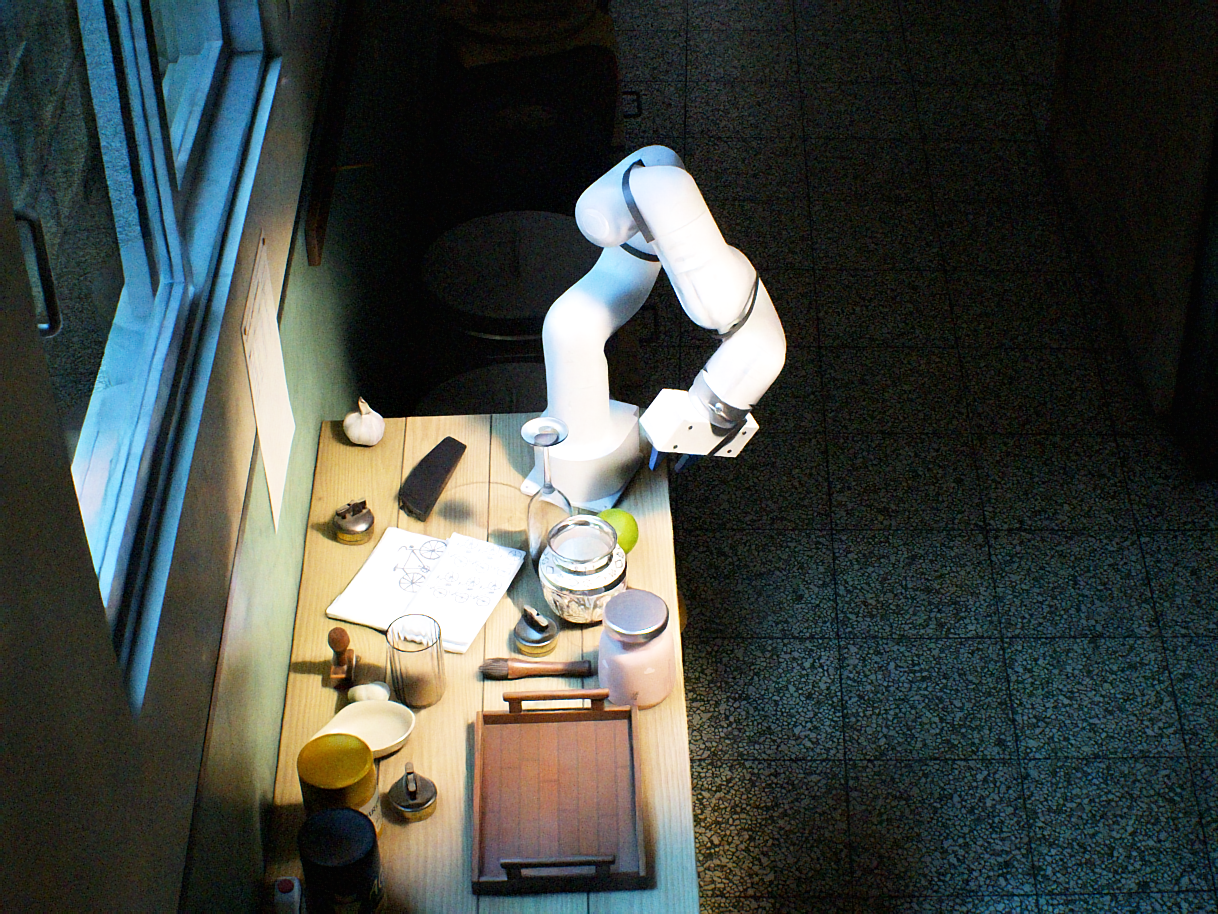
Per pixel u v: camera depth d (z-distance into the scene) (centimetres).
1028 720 349.6
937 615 371.4
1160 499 395.0
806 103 523.2
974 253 465.7
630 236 244.3
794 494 399.9
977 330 441.6
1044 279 456.7
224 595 209.0
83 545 151.8
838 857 327.3
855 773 341.7
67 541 147.1
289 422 256.3
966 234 472.1
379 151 378.4
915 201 484.1
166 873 174.2
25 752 133.0
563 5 427.0
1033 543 386.1
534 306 349.6
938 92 526.7
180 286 207.6
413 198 448.0
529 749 235.4
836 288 455.7
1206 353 392.0
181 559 188.1
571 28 424.0
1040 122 513.4
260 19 255.3
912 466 405.5
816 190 489.0
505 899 218.8
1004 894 319.5
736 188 490.6
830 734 349.0
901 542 387.7
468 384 332.6
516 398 323.0
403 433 284.1
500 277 356.8
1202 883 318.8
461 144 393.4
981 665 360.8
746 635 369.1
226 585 210.4
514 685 244.7
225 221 227.9
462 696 243.5
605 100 436.4
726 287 239.4
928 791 337.7
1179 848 324.9
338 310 310.9
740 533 391.2
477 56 420.2
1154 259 412.7
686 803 229.0
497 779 231.8
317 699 243.6
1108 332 439.9
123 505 180.1
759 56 544.4
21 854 130.4
